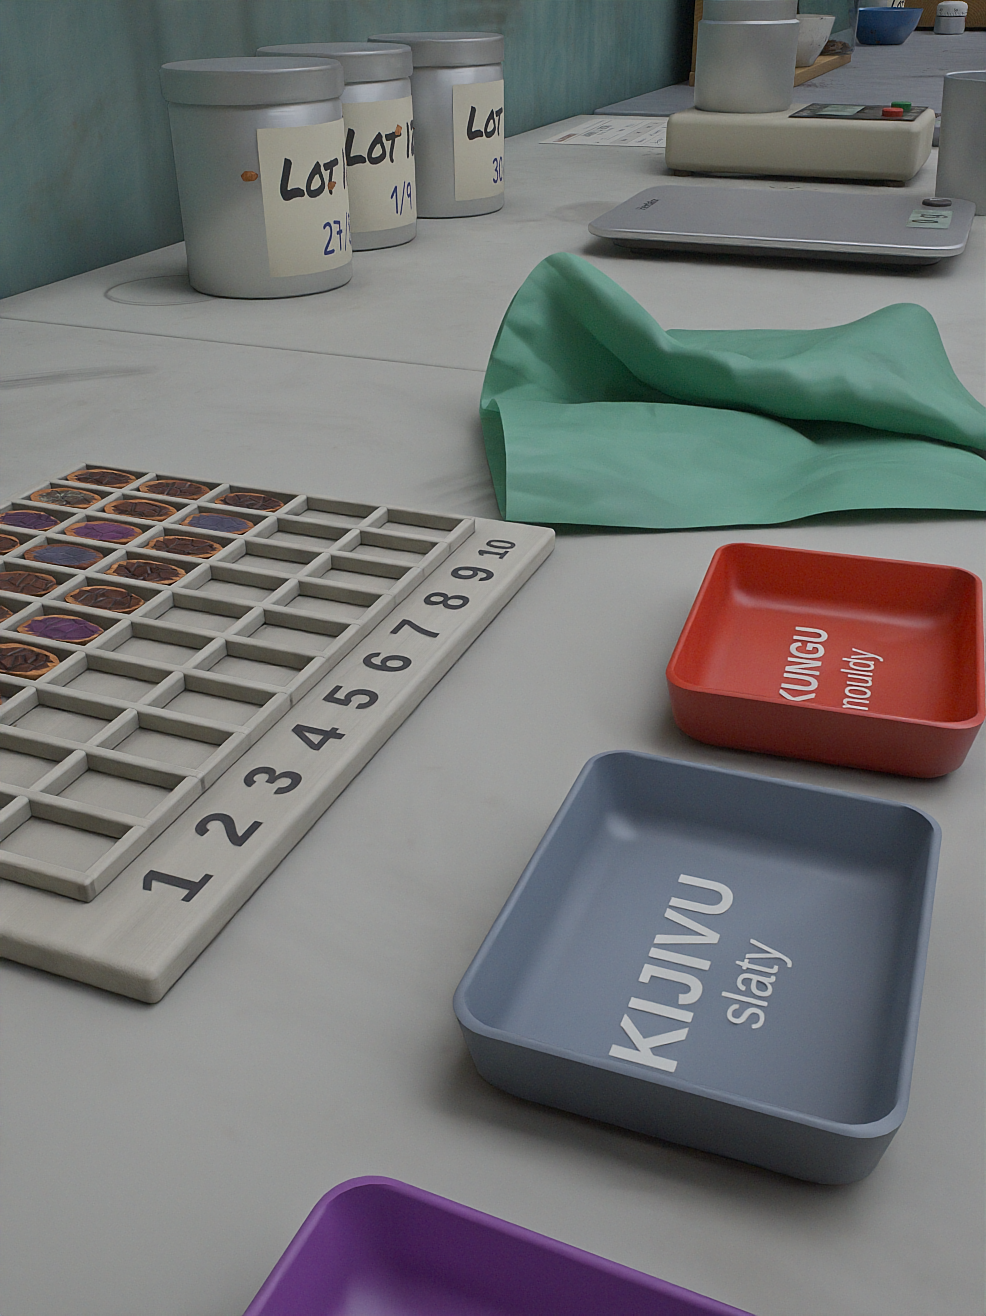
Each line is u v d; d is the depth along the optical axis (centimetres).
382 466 46.3
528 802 27.9
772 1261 18.1
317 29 94.4
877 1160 18.6
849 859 25.2
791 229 75.2
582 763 29.2
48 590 34.9
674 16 173.2
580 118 142.2
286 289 68.9
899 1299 17.6
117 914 23.6
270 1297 15.8
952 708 30.3
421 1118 20.4
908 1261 18.1
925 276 72.1
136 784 27.3
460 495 43.8
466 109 86.3
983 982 22.9
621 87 158.6
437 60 84.3
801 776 28.7
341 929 24.4
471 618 34.0
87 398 53.9
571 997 22.4
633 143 122.7
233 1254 18.3
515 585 36.6
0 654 31.7
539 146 122.2
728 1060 21.1
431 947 23.9
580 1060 19.1
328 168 67.7
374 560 36.1
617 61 155.5
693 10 180.8
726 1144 19.0
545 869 23.6
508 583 36.1
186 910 23.7
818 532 40.7
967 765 29.0
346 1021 22.3
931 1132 20.0
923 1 279.9
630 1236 18.5
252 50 87.5
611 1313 16.2
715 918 24.2
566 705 31.5
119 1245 18.4
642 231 75.7
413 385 55.0
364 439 49.0
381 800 28.1
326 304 67.9
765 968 23.0
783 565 35.4
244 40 86.5
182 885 24.3
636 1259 18.1
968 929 24.2
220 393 54.3
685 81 180.8
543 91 135.9
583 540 40.3
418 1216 17.1
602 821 26.4
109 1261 18.2
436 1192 19.2
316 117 66.1
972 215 78.8
